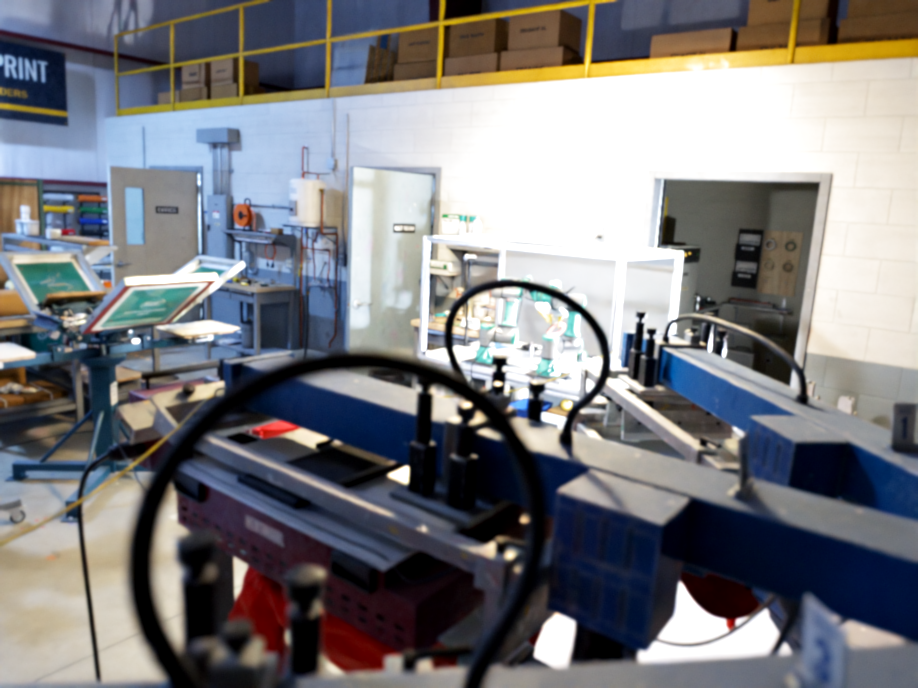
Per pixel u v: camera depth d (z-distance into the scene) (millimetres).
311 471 1537
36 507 3737
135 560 444
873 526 984
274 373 503
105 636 2685
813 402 1679
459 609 1252
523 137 5209
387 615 1183
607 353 1173
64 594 2946
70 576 3088
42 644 2608
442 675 622
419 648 1167
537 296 3702
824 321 4101
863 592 930
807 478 1398
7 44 7818
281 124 6888
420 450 1306
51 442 4712
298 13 11137
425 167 5808
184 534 631
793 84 4039
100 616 2810
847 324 4026
